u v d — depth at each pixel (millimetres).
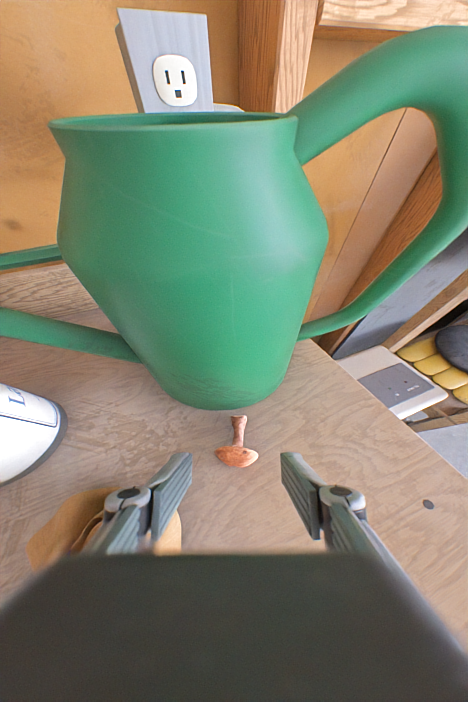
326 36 260
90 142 67
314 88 310
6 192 284
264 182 79
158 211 75
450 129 100
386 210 556
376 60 78
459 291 575
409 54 76
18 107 235
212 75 265
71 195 85
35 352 305
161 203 74
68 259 98
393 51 76
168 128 62
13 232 321
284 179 84
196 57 177
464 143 103
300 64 230
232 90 282
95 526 138
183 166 70
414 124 402
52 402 246
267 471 206
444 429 1012
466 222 141
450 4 235
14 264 125
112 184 74
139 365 288
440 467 206
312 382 268
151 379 274
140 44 163
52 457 216
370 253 683
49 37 209
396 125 392
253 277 89
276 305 112
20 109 236
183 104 194
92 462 212
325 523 90
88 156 72
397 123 390
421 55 77
